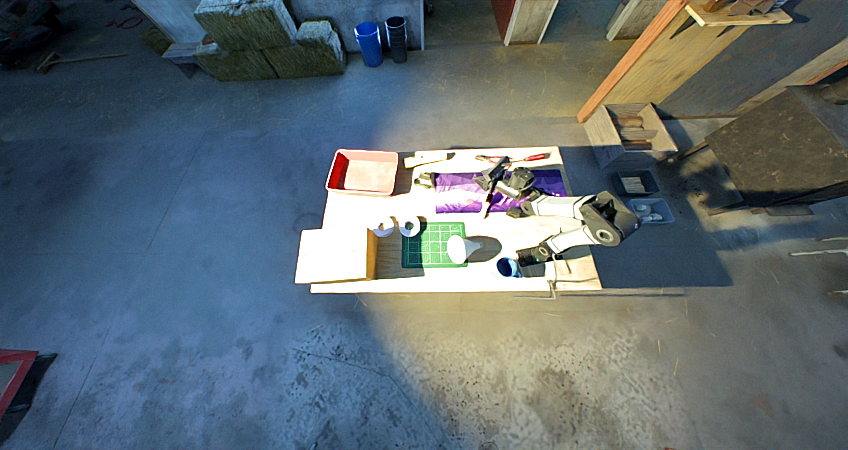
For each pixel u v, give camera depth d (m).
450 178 1.013
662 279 1.568
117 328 1.635
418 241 0.900
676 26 1.376
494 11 3.002
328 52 2.408
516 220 0.915
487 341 1.478
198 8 2.089
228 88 2.697
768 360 1.338
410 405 1.361
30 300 1.755
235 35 2.233
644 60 1.585
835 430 1.185
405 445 1.285
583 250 0.851
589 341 1.443
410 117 2.337
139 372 1.510
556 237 0.673
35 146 2.481
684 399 1.291
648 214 1.764
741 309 1.460
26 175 2.309
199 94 2.683
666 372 1.350
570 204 0.545
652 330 1.446
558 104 2.299
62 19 3.714
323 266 0.711
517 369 1.405
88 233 1.981
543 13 2.415
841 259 1.543
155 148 2.361
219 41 2.282
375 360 1.469
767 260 1.574
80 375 1.518
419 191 0.996
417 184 0.984
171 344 1.573
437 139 2.198
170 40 2.681
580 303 1.538
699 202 1.784
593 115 2.035
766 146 1.411
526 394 1.350
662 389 1.318
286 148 2.258
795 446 1.173
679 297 1.514
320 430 1.334
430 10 3.028
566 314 1.515
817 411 1.224
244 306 1.654
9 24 2.840
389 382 1.415
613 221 0.471
